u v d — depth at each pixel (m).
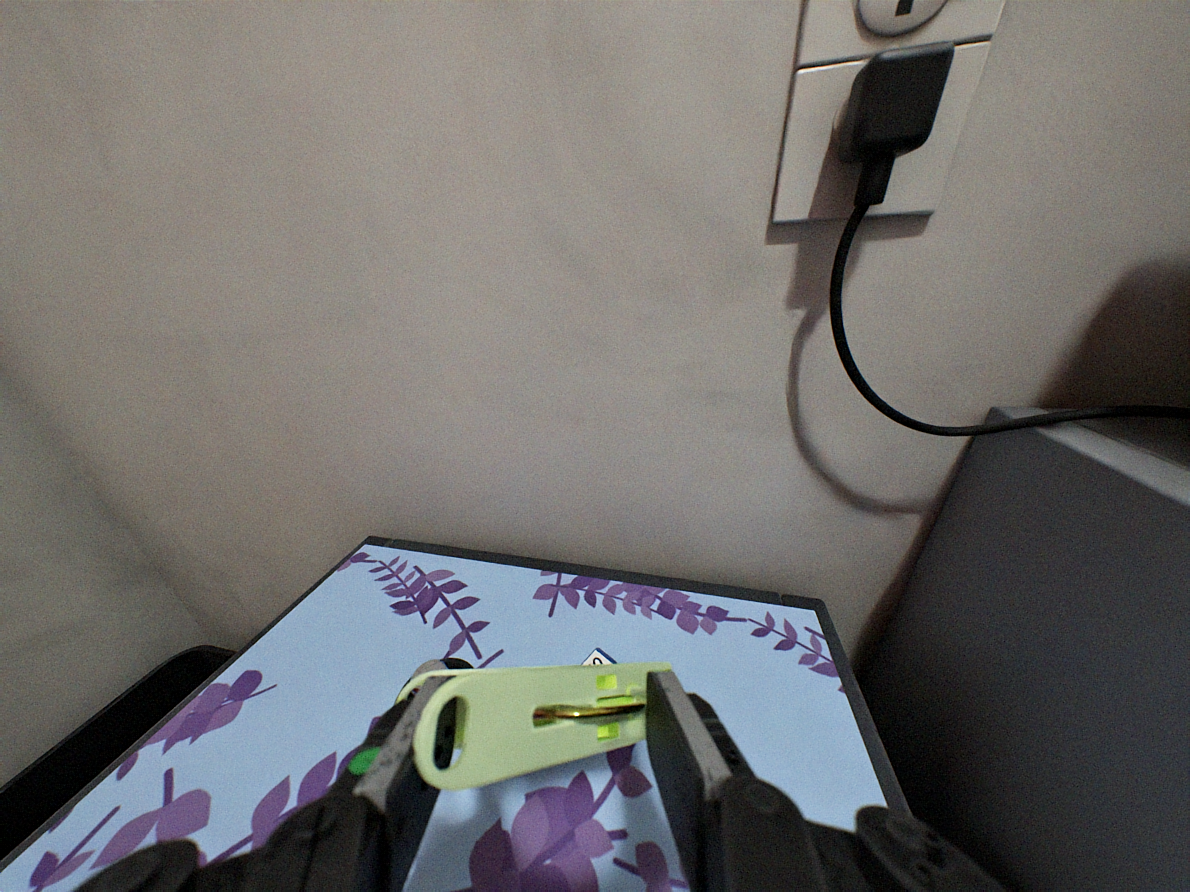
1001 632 0.186
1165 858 0.123
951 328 0.192
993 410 0.198
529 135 0.196
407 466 0.322
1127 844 0.133
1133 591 0.135
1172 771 0.123
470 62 0.188
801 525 0.261
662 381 0.238
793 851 0.052
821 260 0.191
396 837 0.062
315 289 0.265
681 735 0.075
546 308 0.234
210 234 0.264
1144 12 0.137
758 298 0.205
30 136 0.262
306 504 0.377
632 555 0.309
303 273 0.262
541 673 0.090
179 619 0.546
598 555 0.318
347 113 0.210
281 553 0.428
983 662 0.195
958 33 0.145
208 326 0.302
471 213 0.219
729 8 0.159
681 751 0.073
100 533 0.465
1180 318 0.171
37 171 0.274
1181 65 0.140
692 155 0.184
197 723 0.210
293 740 0.200
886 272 0.187
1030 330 0.185
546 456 0.284
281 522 0.401
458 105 0.197
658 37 0.168
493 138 0.200
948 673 0.217
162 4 0.207
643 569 0.313
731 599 0.270
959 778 0.205
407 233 0.233
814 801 0.169
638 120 0.183
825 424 0.227
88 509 0.454
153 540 0.482
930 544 0.238
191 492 0.414
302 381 0.306
